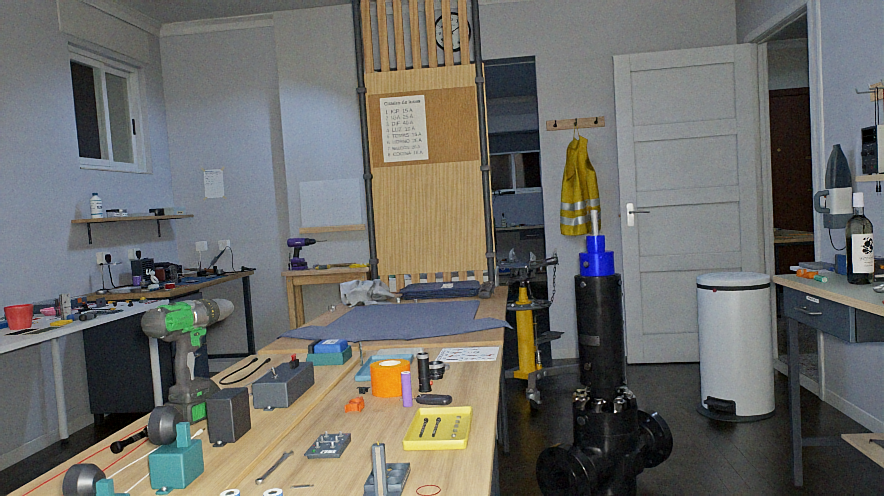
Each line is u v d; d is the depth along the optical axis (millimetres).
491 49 4658
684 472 2685
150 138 4722
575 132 4633
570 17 4585
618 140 4357
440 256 3113
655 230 4376
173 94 4934
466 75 3044
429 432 1101
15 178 3423
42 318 3070
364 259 4756
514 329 5942
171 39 4907
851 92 3013
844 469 2616
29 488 979
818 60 3289
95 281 4019
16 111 3457
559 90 4626
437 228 3106
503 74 7571
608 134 4609
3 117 3366
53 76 3753
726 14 4473
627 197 4374
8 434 3279
